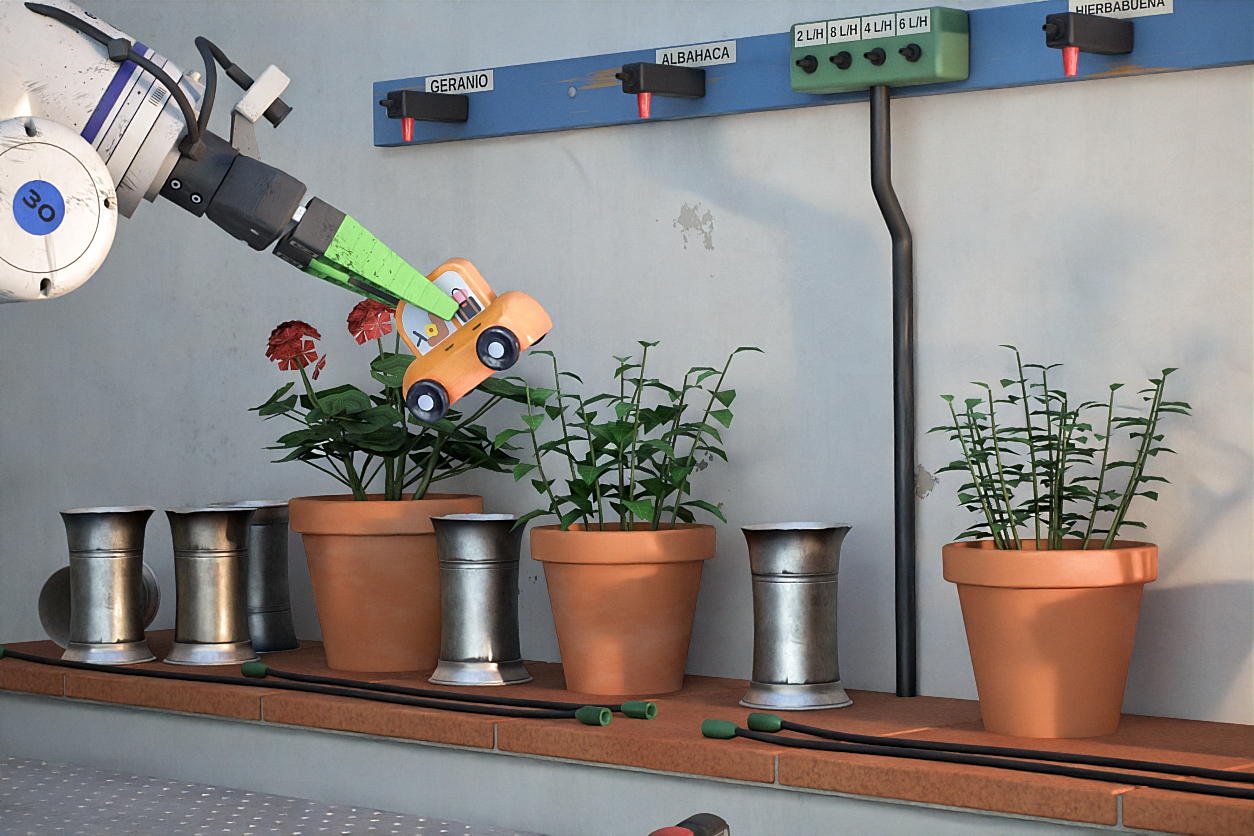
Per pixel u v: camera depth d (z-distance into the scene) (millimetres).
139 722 2485
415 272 1735
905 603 2265
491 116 2587
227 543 2583
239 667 2554
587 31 2531
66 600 2761
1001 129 2217
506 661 2393
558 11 2557
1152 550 2010
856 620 2324
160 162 1693
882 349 2302
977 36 2203
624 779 2073
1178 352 2108
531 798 2141
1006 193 2215
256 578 2693
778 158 2378
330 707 2272
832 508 2340
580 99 2507
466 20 2640
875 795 1883
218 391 2911
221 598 2583
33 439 3143
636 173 2492
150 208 2984
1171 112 2109
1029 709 2004
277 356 2523
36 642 2819
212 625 2580
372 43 2734
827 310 2342
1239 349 2072
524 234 2591
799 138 2362
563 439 2314
